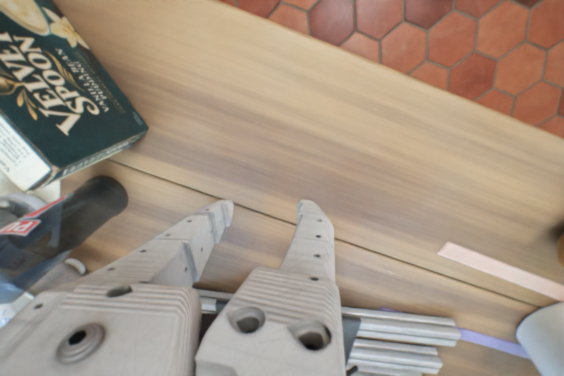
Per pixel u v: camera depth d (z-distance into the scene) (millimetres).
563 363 217
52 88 147
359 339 299
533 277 237
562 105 934
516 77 911
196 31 176
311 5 882
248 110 196
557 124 965
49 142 134
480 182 202
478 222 218
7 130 124
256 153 211
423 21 868
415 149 196
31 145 127
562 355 220
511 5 823
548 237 218
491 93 943
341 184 216
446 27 869
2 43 132
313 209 100
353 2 867
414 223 225
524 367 298
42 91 141
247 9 906
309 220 91
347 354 275
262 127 201
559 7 809
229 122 202
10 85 128
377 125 191
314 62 177
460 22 858
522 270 235
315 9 886
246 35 174
